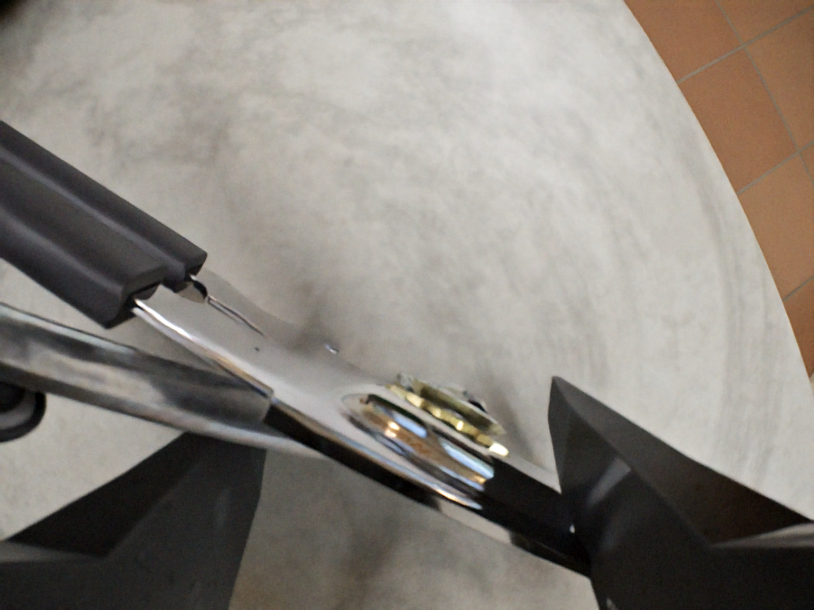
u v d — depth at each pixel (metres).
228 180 0.145
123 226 0.108
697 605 0.055
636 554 0.072
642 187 0.141
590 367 0.149
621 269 0.145
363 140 0.142
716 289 0.145
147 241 0.109
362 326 0.150
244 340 0.092
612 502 0.079
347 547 0.160
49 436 0.159
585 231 0.144
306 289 0.149
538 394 0.151
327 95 0.140
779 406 0.150
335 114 0.141
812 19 0.931
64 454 0.159
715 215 0.142
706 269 0.144
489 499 0.087
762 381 0.149
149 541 0.065
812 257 1.014
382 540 0.159
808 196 0.994
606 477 0.081
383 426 0.088
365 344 0.150
